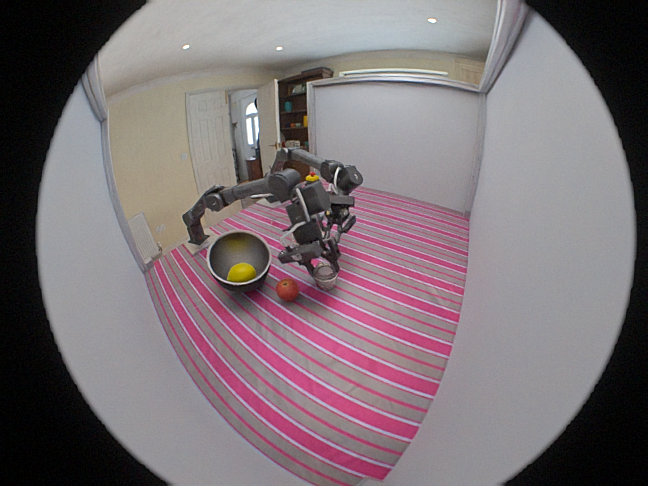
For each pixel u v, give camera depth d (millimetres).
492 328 219
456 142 880
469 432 96
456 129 844
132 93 866
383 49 1645
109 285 170
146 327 268
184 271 640
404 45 1407
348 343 444
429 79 752
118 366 72
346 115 1158
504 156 368
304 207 487
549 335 76
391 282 616
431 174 1055
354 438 238
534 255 159
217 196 572
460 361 286
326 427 262
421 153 1030
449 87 737
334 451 211
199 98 1751
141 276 533
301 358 407
